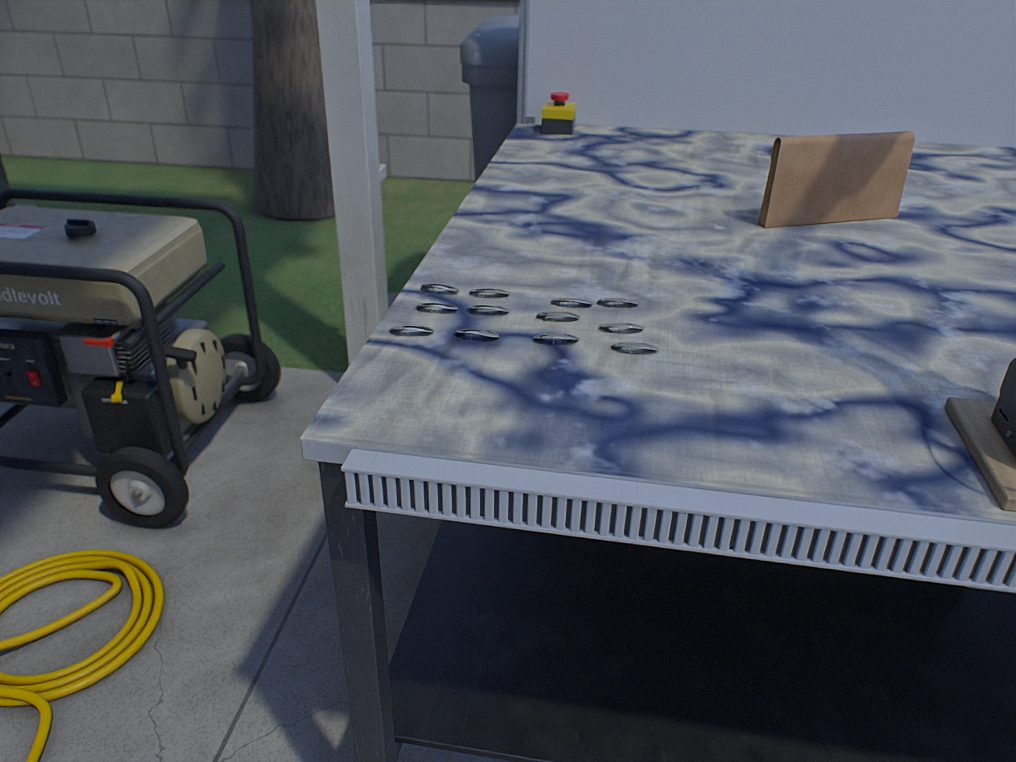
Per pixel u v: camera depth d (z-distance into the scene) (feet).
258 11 10.047
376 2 11.558
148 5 12.040
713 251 3.770
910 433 2.467
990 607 3.969
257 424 6.652
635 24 5.563
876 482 2.252
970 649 3.740
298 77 10.281
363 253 6.365
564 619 3.867
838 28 5.360
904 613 3.928
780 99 5.639
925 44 5.318
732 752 3.266
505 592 4.015
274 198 10.926
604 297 3.307
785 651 3.716
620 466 2.302
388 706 3.151
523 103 5.896
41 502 5.753
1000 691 3.539
